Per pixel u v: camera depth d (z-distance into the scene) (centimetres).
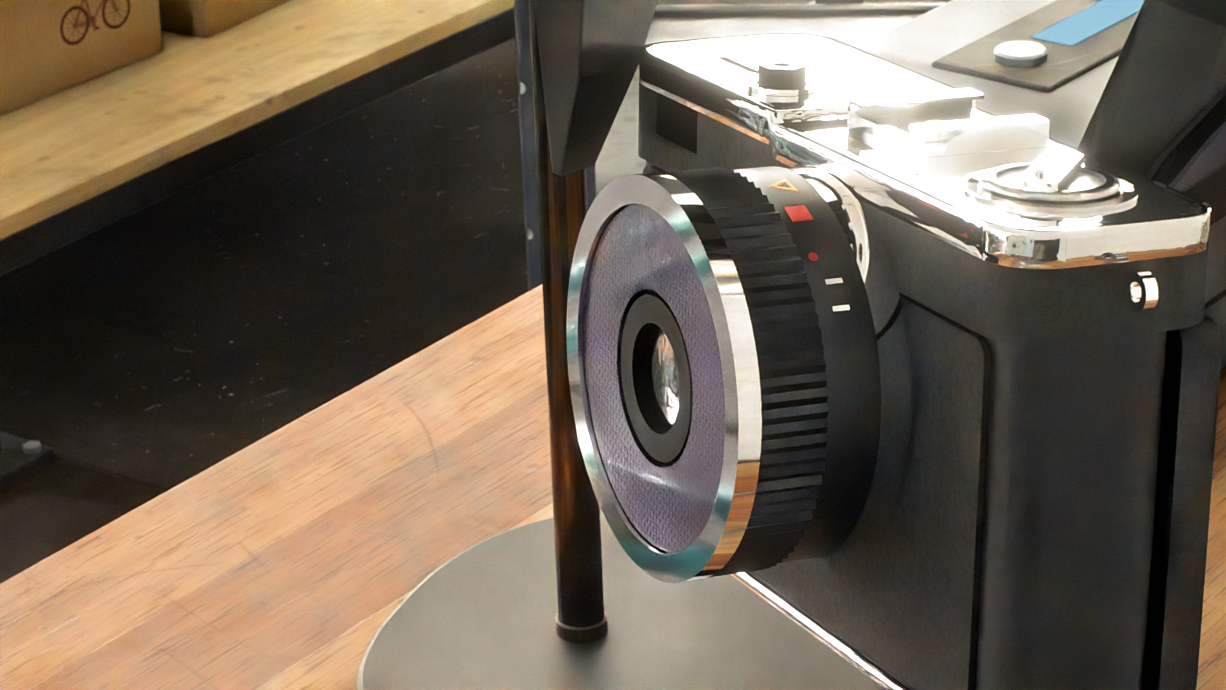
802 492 40.9
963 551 40.5
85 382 292.2
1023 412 39.4
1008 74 81.1
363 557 78.9
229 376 292.3
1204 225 39.6
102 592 77.7
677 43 47.9
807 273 40.7
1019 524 39.9
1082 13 85.0
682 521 42.1
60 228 277.2
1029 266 38.8
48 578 78.4
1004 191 39.9
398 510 81.0
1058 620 40.4
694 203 41.0
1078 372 39.5
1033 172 39.8
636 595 74.5
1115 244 39.1
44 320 304.8
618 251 42.9
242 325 302.2
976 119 42.6
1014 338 39.1
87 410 287.0
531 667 71.8
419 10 315.1
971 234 39.3
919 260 40.6
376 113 350.7
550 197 68.4
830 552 42.6
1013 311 39.0
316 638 75.4
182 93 296.7
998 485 39.8
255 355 296.1
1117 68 42.1
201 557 79.2
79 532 266.4
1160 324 39.7
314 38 308.8
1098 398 39.7
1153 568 42.0
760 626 73.1
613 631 73.1
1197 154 44.7
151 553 79.4
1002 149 42.5
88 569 78.8
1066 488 39.9
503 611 74.1
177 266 315.2
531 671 71.6
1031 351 39.2
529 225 255.7
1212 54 41.4
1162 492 41.7
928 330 40.7
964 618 40.7
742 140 44.6
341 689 73.3
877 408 40.9
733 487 40.4
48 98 296.9
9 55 292.0
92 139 287.0
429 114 349.9
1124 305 39.4
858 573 43.1
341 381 290.6
